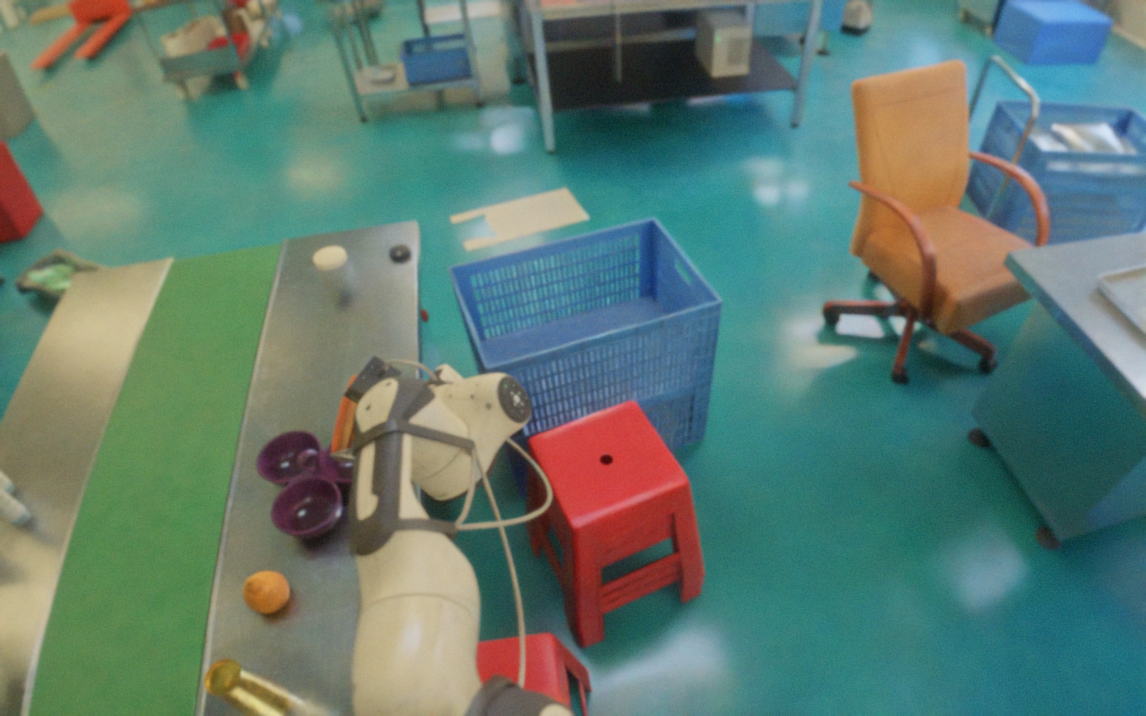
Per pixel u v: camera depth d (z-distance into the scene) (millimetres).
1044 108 2602
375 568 616
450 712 528
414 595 587
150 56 4876
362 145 3643
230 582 1070
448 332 2572
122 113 4135
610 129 3706
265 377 1401
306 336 1488
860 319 2584
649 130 3690
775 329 2553
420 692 519
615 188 3275
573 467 1446
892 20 4941
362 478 685
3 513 1093
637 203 3179
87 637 989
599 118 3802
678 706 1612
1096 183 2400
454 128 3753
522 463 1891
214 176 3469
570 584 1510
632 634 1745
